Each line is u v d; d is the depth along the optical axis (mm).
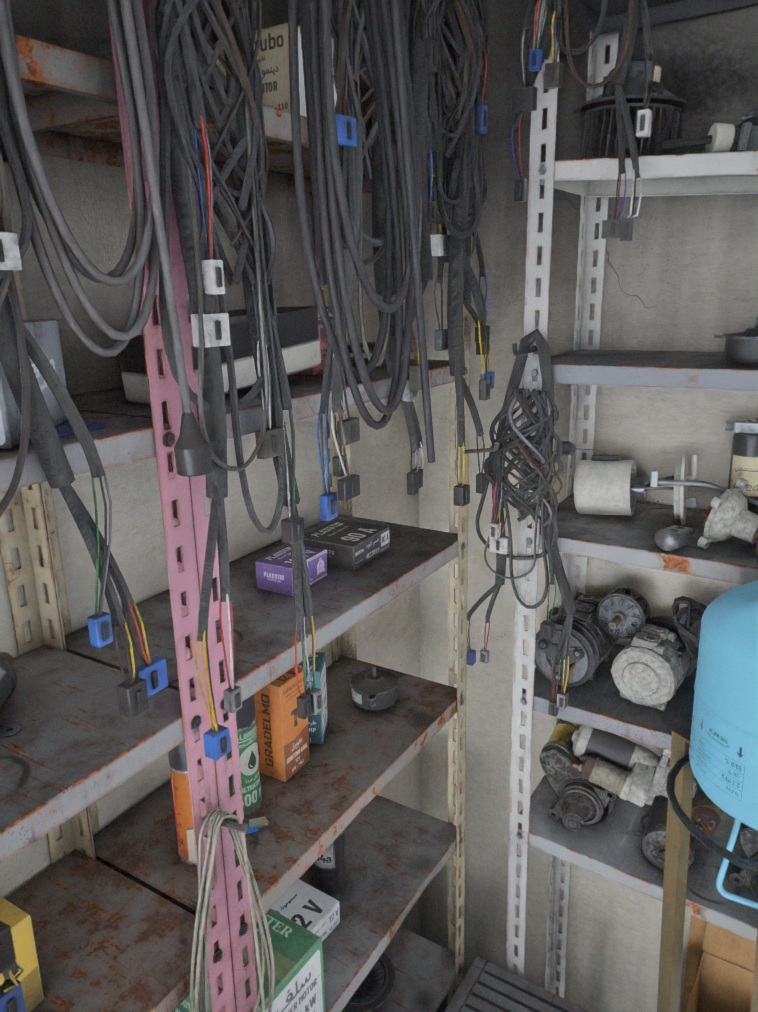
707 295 1405
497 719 1882
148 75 614
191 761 838
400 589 1204
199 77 676
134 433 717
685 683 1481
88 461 631
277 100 918
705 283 1402
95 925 953
